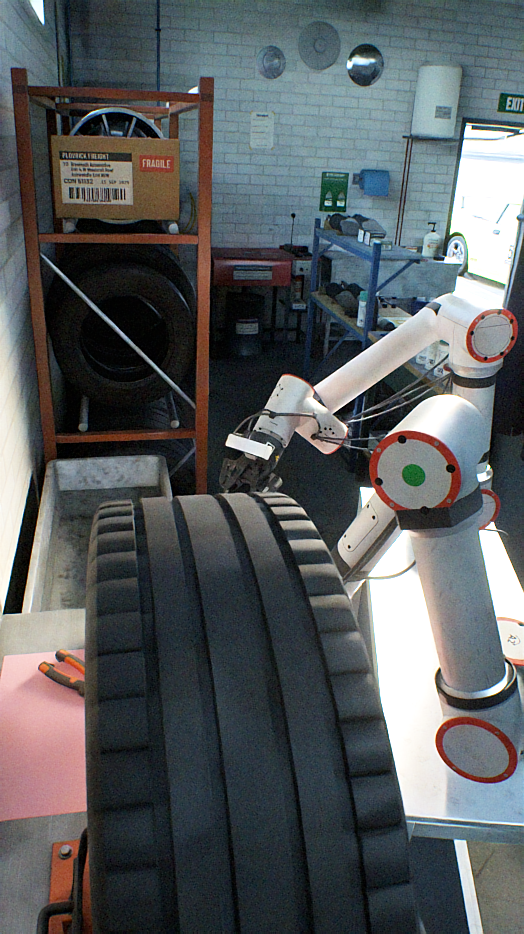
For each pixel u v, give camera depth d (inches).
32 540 90.30
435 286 242.69
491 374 55.97
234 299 237.69
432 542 33.95
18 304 87.32
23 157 79.03
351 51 223.57
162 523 22.08
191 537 21.23
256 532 21.69
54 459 97.04
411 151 241.67
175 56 214.34
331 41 220.47
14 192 86.82
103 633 17.70
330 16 217.74
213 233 242.05
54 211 124.18
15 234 86.30
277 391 55.68
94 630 17.93
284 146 233.52
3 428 71.97
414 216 253.69
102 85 213.90
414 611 57.52
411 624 55.93
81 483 95.50
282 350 242.88
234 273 226.36
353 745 16.55
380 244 138.68
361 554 43.50
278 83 223.98
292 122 230.44
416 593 59.86
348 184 243.66
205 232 87.22
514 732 36.10
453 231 418.47
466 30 227.66
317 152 236.51
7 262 79.34
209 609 18.54
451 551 33.80
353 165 240.99
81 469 94.55
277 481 53.09
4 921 33.83
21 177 79.96
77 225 135.25
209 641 17.76
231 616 18.43
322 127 233.11
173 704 16.51
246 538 21.30
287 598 19.10
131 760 15.63
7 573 69.98
